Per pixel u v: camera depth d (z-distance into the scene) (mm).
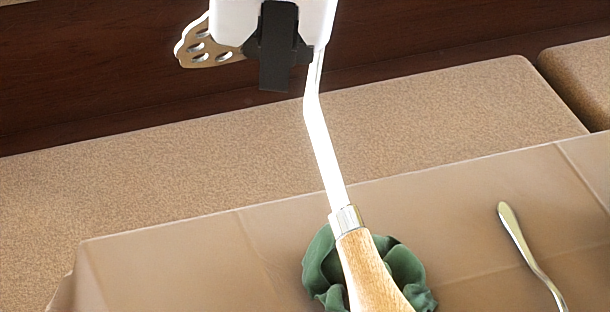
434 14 1657
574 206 946
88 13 1437
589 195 957
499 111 1529
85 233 1304
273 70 530
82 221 1316
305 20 505
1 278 1246
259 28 548
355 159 1436
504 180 958
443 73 1571
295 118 1475
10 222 1302
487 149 1476
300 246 883
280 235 888
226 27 514
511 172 965
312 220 903
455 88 1552
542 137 1503
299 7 498
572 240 919
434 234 907
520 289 878
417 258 858
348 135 1465
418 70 1656
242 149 1426
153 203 1347
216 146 1424
